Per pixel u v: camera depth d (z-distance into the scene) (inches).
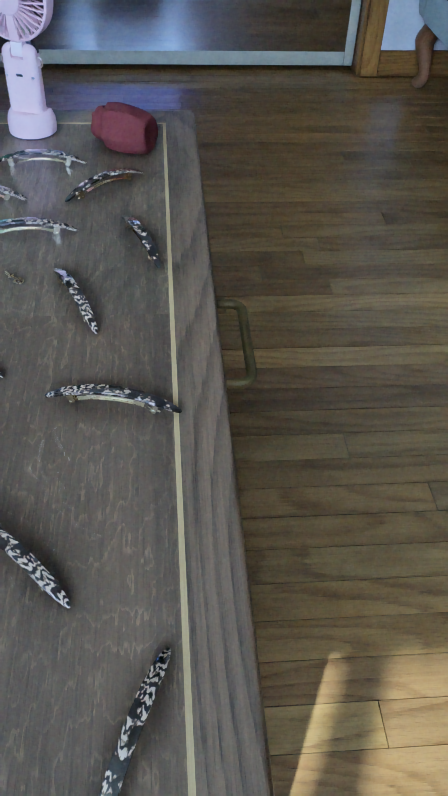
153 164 34.69
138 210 31.47
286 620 38.28
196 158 35.35
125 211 31.38
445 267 63.41
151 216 31.14
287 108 87.85
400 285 61.18
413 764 33.18
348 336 55.93
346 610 38.79
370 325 57.03
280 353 54.20
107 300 26.64
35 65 34.27
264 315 57.55
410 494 44.72
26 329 25.26
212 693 16.12
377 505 44.02
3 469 20.62
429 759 33.36
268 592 39.44
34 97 35.20
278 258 63.63
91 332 25.25
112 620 17.32
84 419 22.17
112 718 15.65
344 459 46.66
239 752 15.23
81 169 34.08
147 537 19.09
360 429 48.68
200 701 15.98
